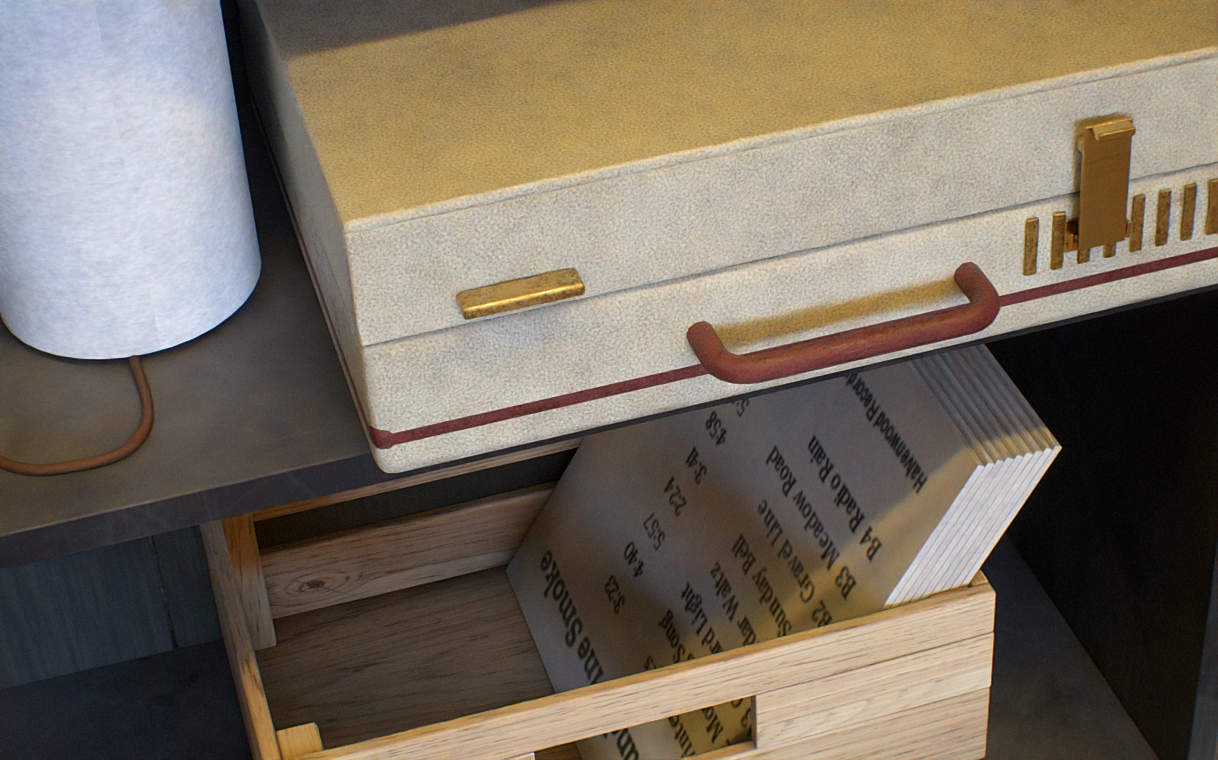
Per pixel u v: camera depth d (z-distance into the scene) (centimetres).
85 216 99.0
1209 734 123.4
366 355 91.2
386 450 93.7
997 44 95.7
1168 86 95.0
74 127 96.5
